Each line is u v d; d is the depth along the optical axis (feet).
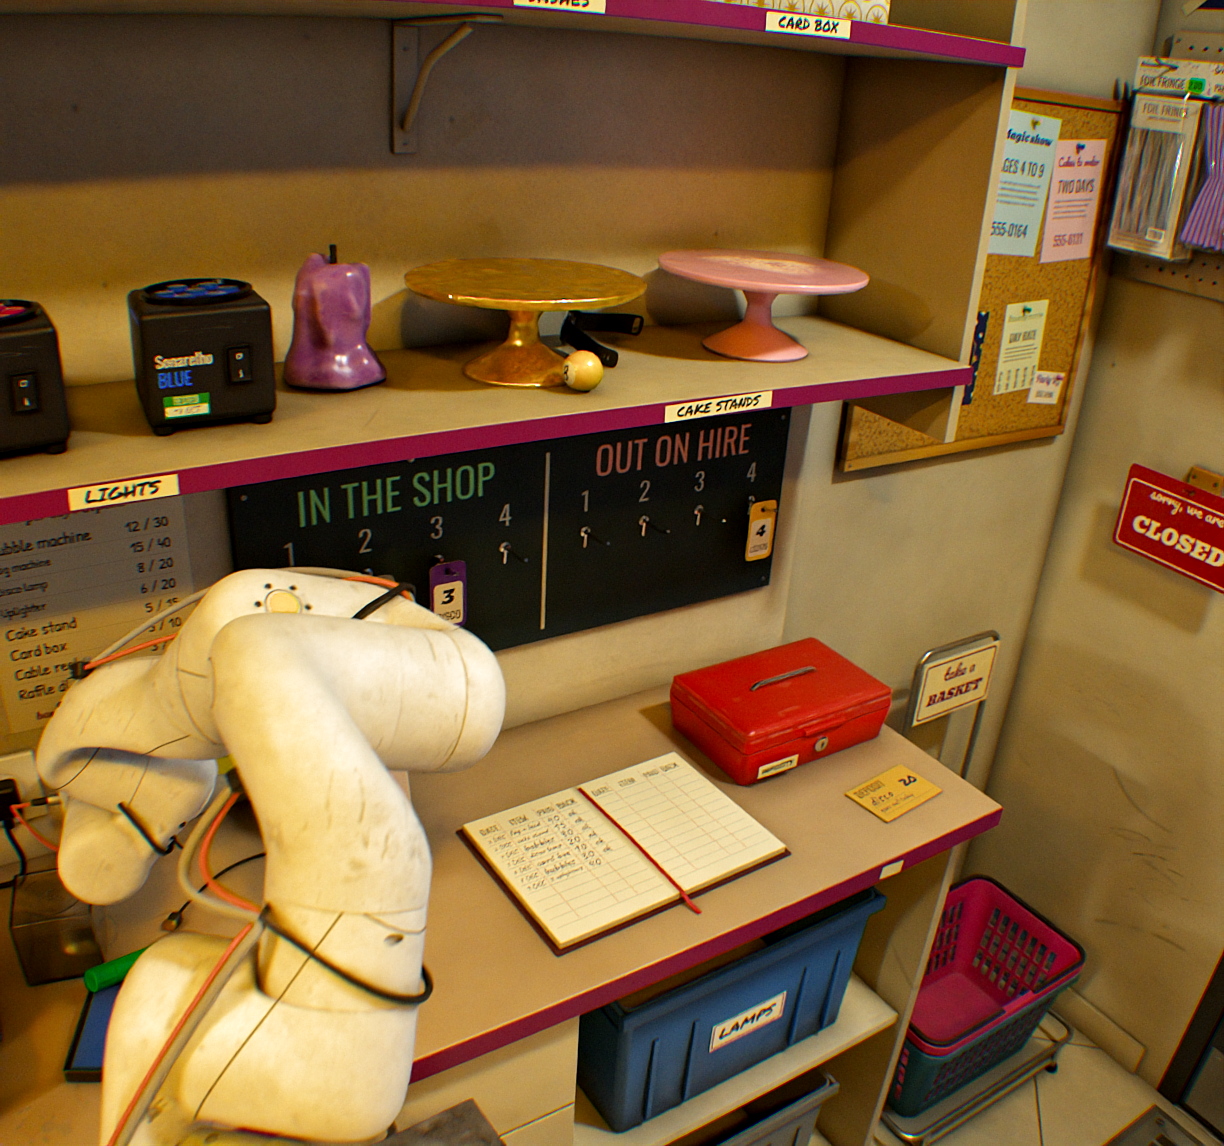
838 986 4.758
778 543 5.046
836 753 4.600
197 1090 1.631
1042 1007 6.347
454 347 3.697
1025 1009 6.006
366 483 3.752
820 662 4.758
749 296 3.785
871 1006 5.029
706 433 4.484
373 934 1.669
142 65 2.846
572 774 4.365
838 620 5.661
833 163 4.300
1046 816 6.874
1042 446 6.025
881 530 5.549
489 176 3.559
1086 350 5.891
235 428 2.816
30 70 2.695
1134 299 5.632
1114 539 5.901
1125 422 5.845
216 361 2.706
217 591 2.132
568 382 3.229
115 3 2.277
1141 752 6.156
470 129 3.452
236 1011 1.650
